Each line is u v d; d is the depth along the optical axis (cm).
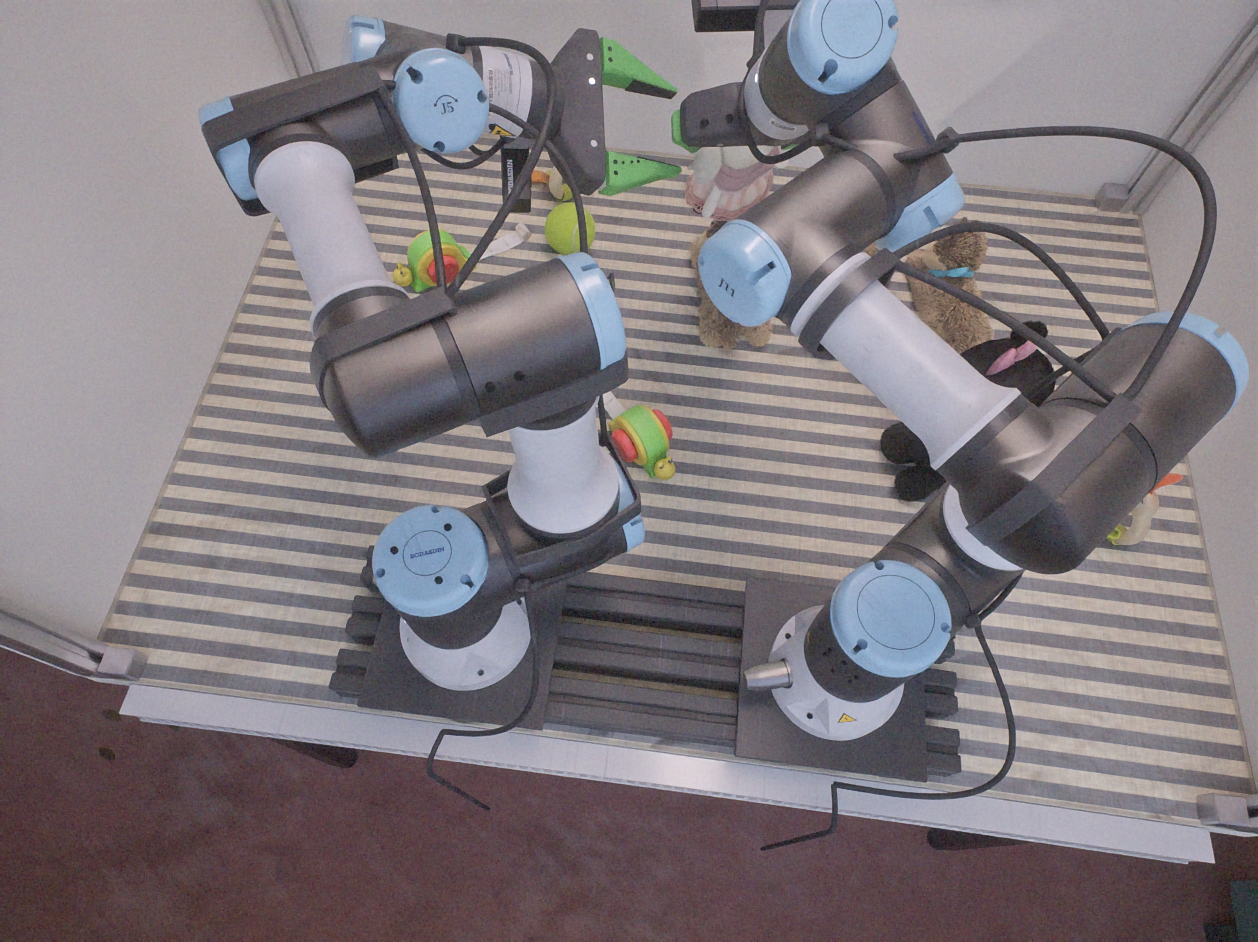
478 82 55.2
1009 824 80.3
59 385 77.0
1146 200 112.7
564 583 85.2
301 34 108.2
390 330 45.9
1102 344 52.6
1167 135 105.9
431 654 75.1
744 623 83.6
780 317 50.5
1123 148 109.4
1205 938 147.2
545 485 60.8
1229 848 153.7
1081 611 89.7
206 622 87.5
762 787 81.4
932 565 65.8
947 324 100.8
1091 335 106.0
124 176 82.4
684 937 145.5
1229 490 90.5
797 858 151.4
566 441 56.2
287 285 107.4
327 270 49.5
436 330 46.5
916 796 72.6
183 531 92.0
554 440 55.7
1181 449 45.7
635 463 96.7
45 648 75.2
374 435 46.4
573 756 82.4
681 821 153.8
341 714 83.8
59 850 150.2
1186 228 104.3
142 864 149.4
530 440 55.9
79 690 162.7
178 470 95.3
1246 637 85.5
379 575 64.8
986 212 115.1
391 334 45.9
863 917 147.4
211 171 96.7
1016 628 88.7
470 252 109.7
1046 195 116.6
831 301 47.3
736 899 148.3
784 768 82.5
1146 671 86.9
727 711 80.3
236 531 92.1
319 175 52.4
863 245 51.8
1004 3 94.5
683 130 67.5
